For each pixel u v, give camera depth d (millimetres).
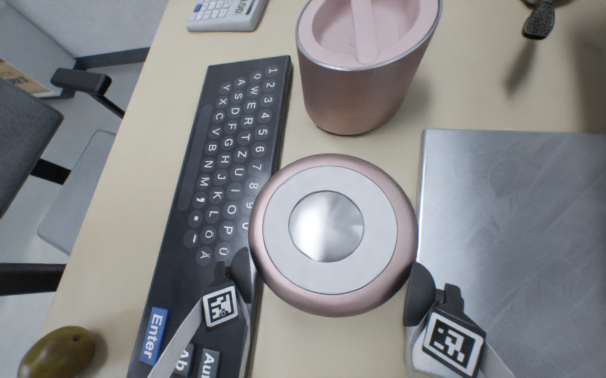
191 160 290
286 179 161
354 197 144
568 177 187
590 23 228
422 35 165
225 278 126
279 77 291
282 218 153
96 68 1796
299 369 208
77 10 1351
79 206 733
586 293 164
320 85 202
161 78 382
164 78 380
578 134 194
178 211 272
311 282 136
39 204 1503
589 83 213
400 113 253
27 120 673
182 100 353
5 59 1393
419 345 181
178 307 237
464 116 234
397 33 195
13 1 1366
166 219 296
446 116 239
